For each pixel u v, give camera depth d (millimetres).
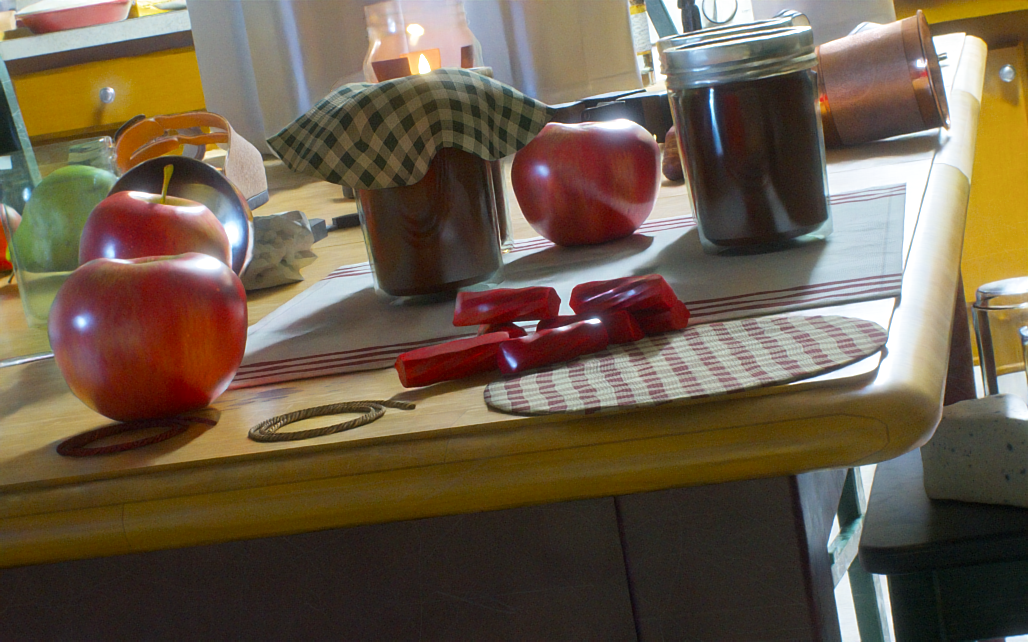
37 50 4837
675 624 910
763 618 903
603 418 862
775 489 893
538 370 953
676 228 1324
